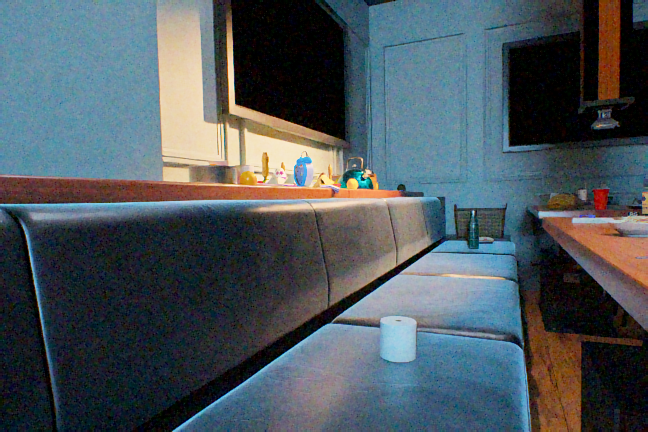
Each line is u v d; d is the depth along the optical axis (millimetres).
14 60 725
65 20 809
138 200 936
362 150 3951
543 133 3524
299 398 778
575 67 3407
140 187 941
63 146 804
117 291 627
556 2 3498
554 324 2685
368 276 1665
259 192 1386
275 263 1042
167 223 743
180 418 835
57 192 769
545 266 2731
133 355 632
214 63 1977
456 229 3914
